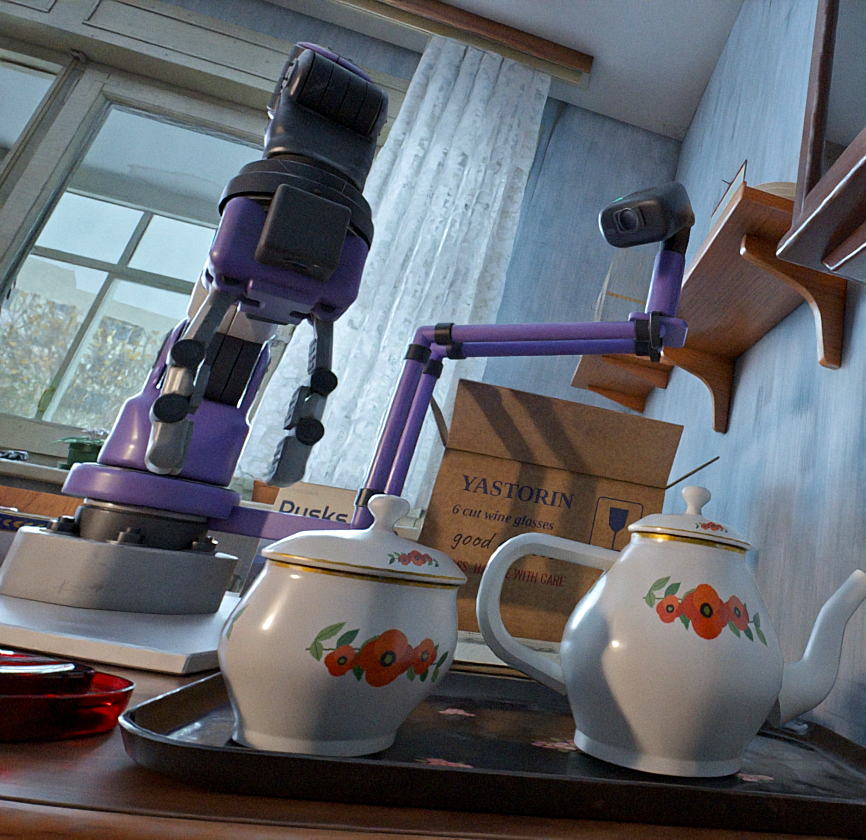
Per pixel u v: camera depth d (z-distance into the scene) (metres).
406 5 2.155
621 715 0.315
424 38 2.370
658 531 0.364
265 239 0.292
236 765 0.218
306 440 0.310
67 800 0.194
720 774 0.325
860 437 0.641
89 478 0.499
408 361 0.616
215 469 0.554
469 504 0.726
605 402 2.263
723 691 0.316
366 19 2.327
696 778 0.319
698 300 0.922
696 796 0.257
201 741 0.259
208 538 0.546
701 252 0.807
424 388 0.653
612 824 0.250
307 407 0.315
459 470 0.734
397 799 0.231
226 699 0.318
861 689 0.539
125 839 0.185
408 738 0.310
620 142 2.596
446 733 0.329
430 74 2.158
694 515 0.389
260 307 0.324
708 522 0.373
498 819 0.237
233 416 0.578
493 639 0.343
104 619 0.433
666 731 0.312
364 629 0.265
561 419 0.736
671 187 0.633
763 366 0.981
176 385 0.284
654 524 0.369
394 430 0.594
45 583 0.461
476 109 2.258
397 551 0.288
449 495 0.723
